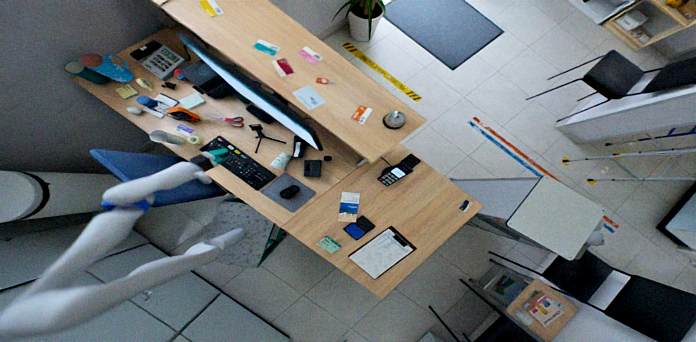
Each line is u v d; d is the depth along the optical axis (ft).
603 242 3.197
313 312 5.277
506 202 3.407
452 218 3.396
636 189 6.717
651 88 4.586
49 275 1.199
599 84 5.039
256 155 3.140
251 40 2.135
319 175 3.049
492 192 3.895
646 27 7.051
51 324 1.046
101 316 3.100
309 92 2.147
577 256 3.252
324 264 5.415
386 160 3.362
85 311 1.166
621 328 3.986
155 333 3.343
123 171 2.493
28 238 3.377
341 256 3.142
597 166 6.632
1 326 1.013
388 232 3.239
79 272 1.315
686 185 6.956
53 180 3.195
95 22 2.672
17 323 1.025
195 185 3.279
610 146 6.759
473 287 5.806
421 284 5.651
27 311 1.059
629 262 6.438
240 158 3.051
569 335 4.381
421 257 3.278
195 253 2.374
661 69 4.862
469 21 6.577
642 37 7.017
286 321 5.186
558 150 6.525
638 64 7.206
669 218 6.624
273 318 5.159
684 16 6.121
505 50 6.649
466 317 5.705
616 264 6.381
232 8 2.143
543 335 4.407
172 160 3.426
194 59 3.169
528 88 6.613
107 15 2.689
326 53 2.213
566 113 6.687
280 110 1.724
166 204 2.569
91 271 3.538
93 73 2.800
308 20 5.034
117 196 1.483
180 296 4.152
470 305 5.749
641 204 6.685
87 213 4.457
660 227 6.577
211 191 3.478
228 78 2.066
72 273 1.277
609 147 6.751
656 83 4.597
